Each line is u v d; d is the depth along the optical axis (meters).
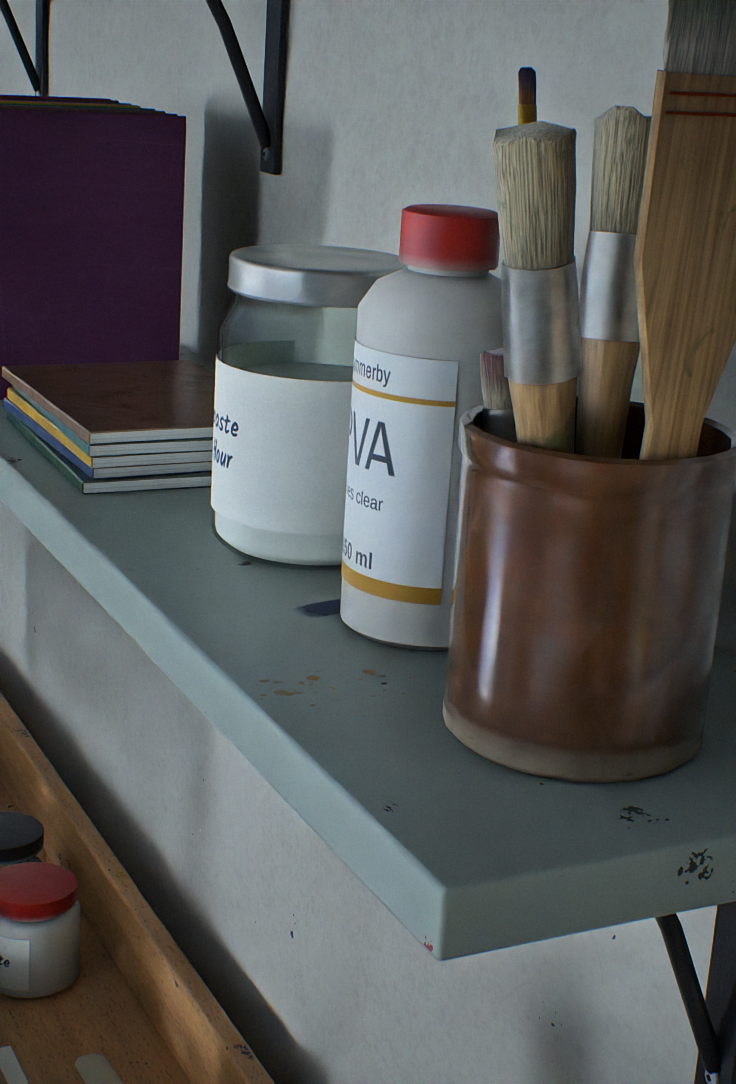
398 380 0.598
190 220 1.124
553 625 0.510
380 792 0.510
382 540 0.615
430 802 0.505
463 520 0.533
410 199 0.849
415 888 0.470
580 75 0.708
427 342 0.591
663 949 0.700
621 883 0.482
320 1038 1.029
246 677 0.590
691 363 0.490
